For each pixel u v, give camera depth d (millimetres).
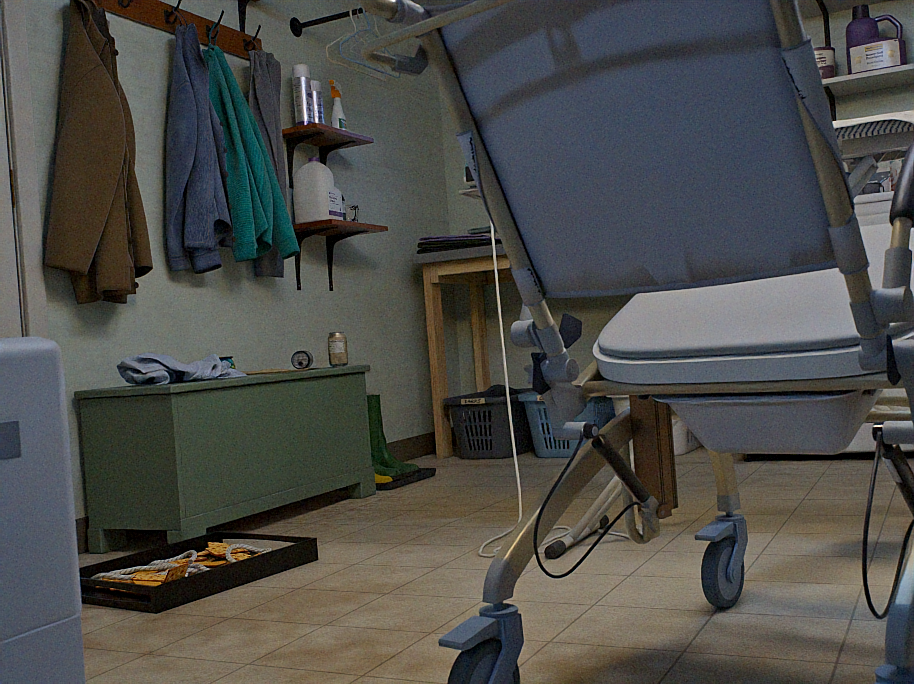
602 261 1246
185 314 3243
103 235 2756
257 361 3559
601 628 1729
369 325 4251
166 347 3155
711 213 1121
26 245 2682
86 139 2748
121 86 2953
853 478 3086
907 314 1044
